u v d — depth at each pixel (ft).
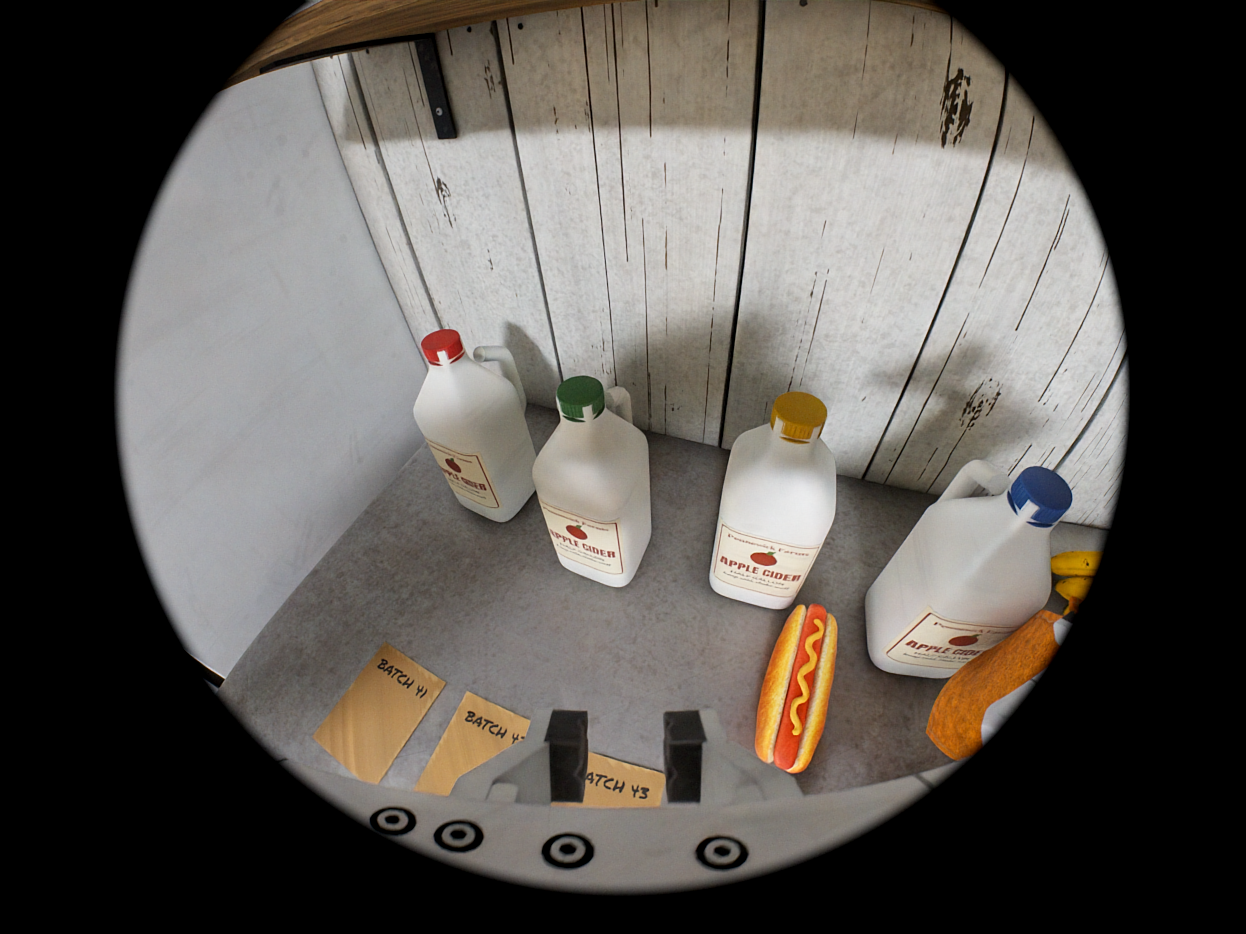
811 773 1.094
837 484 1.856
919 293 1.293
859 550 1.616
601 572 1.518
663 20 1.083
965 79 0.901
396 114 1.556
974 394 1.431
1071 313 1.131
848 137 1.105
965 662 1.112
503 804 0.224
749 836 0.194
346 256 1.901
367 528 1.836
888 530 1.666
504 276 1.893
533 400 2.390
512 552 1.719
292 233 1.639
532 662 1.399
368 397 2.184
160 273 1.200
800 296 1.454
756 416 1.863
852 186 1.181
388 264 2.097
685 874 0.169
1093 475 1.399
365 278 2.024
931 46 0.887
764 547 1.233
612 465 1.222
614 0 1.013
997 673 0.845
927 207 1.135
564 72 1.263
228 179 1.345
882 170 1.124
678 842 0.194
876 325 1.415
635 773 1.136
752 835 0.195
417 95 1.476
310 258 1.739
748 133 1.201
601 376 2.064
